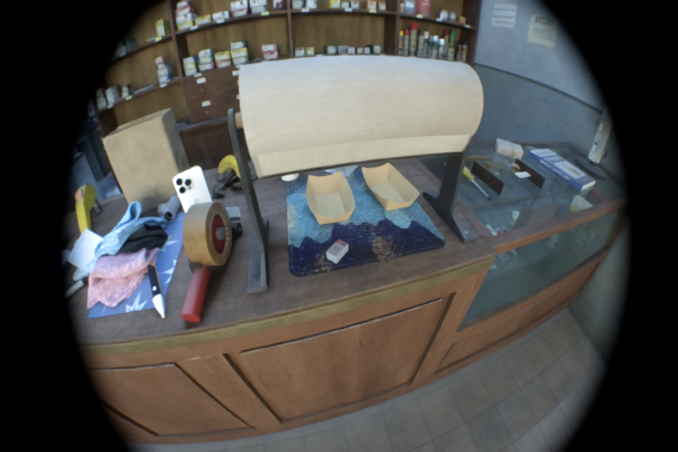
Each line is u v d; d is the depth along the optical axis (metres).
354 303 0.421
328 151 0.345
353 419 1.021
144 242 0.453
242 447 0.906
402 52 1.738
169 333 0.349
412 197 0.599
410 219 0.568
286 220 0.572
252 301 0.404
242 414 0.682
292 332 0.465
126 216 0.519
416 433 0.963
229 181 0.707
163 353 0.402
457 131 0.374
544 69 1.232
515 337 1.124
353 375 0.714
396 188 0.663
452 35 1.743
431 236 0.522
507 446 0.857
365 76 0.301
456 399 1.059
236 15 1.301
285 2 1.486
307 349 0.539
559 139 1.274
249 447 0.909
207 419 0.679
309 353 0.553
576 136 1.137
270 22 1.546
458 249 0.495
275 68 0.282
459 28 1.869
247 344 0.450
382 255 0.481
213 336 0.372
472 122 0.366
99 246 0.430
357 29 1.743
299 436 0.962
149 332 0.345
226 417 0.696
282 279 0.440
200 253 0.377
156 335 0.344
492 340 0.999
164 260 0.471
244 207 0.617
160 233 0.499
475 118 0.362
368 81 0.302
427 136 0.370
